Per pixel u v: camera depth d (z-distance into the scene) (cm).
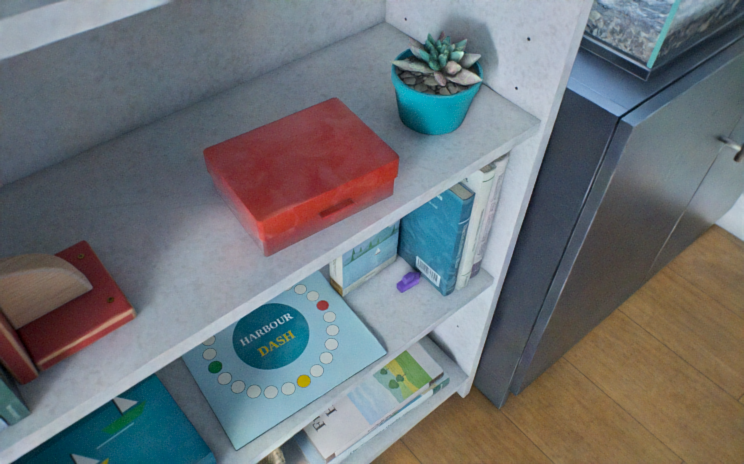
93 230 60.0
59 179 64.5
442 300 91.9
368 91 75.3
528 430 119.8
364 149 60.4
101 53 62.1
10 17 28.7
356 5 80.8
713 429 120.8
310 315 89.3
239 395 81.0
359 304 91.1
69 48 59.8
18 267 47.9
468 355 113.5
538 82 69.9
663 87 72.1
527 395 124.5
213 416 79.5
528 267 93.5
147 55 65.5
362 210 62.3
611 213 82.5
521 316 101.1
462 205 77.6
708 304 139.9
